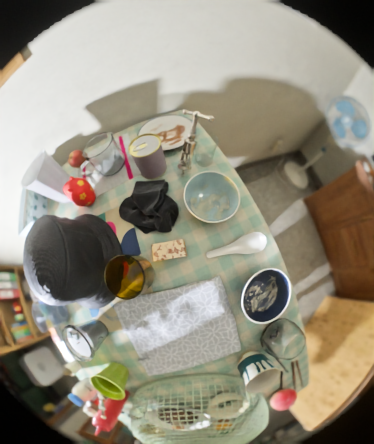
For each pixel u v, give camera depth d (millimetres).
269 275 264
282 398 139
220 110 491
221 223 315
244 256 297
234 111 513
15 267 661
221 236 308
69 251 174
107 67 175
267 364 165
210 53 217
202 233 310
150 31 108
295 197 1132
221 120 554
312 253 1006
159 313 262
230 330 246
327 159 871
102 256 252
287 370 210
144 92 310
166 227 292
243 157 977
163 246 283
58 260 156
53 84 123
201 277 289
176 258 299
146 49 165
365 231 491
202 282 272
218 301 260
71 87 170
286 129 746
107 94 259
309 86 333
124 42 119
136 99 324
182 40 159
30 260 140
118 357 241
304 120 658
